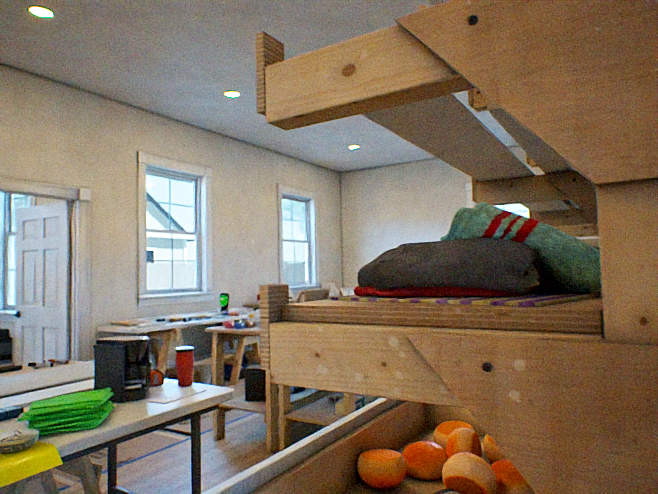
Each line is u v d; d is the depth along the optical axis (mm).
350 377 452
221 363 3743
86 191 4667
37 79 4351
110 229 4892
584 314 369
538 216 1968
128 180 5099
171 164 5579
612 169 334
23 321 4954
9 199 5773
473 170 1105
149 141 5351
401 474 887
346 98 465
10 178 4101
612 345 330
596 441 333
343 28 3657
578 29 348
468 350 382
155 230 5459
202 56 4065
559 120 353
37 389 2171
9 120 4134
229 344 6101
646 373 319
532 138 843
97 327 4720
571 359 343
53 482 2717
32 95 4307
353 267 8699
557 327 379
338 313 486
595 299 483
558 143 353
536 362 356
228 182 6389
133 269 5096
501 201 1216
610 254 343
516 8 372
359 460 913
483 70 384
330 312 491
